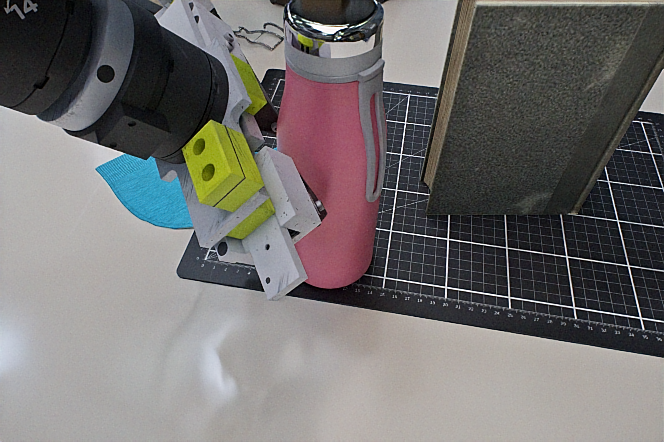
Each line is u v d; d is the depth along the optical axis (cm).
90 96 19.0
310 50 25.3
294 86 27.8
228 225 22.3
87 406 34.9
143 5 65.7
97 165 50.0
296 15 25.2
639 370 37.0
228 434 33.8
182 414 34.6
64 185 48.2
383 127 29.8
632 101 36.6
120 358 37.2
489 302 40.2
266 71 60.0
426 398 35.5
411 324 39.2
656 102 57.3
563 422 34.5
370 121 28.6
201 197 20.3
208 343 38.0
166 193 47.4
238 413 34.7
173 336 38.3
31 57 17.1
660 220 45.8
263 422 34.3
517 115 37.3
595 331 38.6
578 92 35.8
